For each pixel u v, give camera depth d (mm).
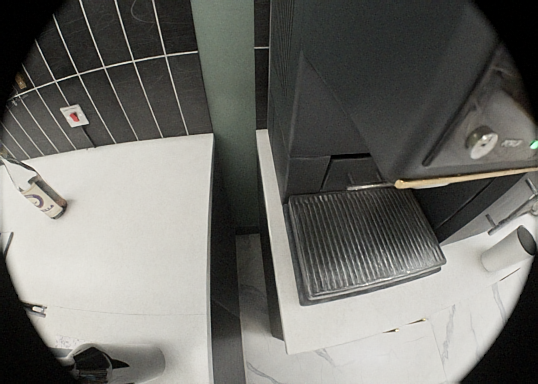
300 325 400
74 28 395
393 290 440
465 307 1114
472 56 55
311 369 971
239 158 899
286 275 467
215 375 377
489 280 430
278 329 531
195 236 520
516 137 85
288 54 314
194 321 397
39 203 449
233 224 1310
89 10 375
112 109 619
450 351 949
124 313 390
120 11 404
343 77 151
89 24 402
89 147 717
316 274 383
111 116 638
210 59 564
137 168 657
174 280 449
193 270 466
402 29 82
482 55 53
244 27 507
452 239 449
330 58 168
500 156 99
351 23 125
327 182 476
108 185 610
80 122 619
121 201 575
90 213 543
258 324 1127
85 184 609
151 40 484
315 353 1026
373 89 116
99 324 366
